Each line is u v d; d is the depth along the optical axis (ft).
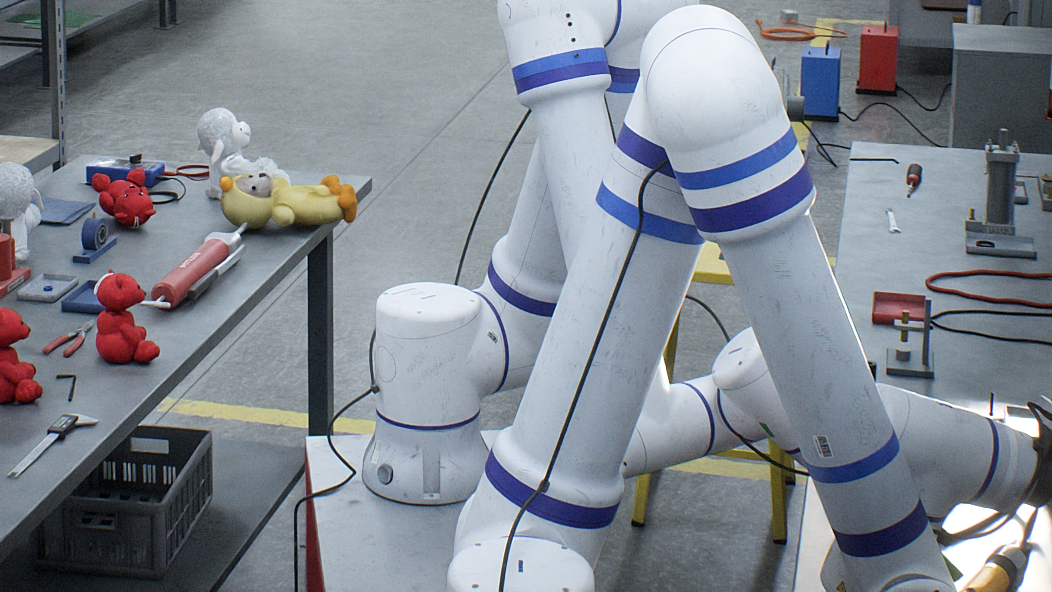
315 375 15.118
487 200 24.840
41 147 15.264
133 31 35.589
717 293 21.301
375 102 30.118
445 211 24.359
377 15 37.128
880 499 6.501
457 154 27.067
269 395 18.410
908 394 7.038
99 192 13.853
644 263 6.850
